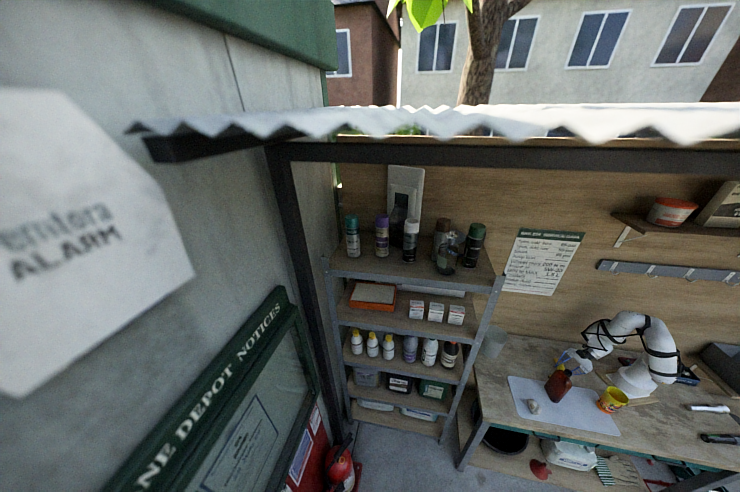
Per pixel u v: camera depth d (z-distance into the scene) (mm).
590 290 1275
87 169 279
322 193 1094
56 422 316
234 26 483
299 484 1113
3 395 271
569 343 1492
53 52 283
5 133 222
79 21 301
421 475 1619
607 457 1574
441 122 412
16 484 287
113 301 315
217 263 549
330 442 1623
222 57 510
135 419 410
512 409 1166
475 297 1450
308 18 742
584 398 1205
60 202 261
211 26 473
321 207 1098
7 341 235
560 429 1092
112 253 310
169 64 409
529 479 1598
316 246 1085
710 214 889
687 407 1158
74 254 275
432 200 1172
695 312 1229
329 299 1125
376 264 1047
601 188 1005
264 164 671
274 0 582
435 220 1227
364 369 1544
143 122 311
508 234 1193
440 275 975
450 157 535
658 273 1137
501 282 890
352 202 1261
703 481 1158
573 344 1485
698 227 904
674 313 1254
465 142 1009
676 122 250
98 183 290
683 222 945
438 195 1153
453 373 1326
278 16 602
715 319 1229
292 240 753
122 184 313
